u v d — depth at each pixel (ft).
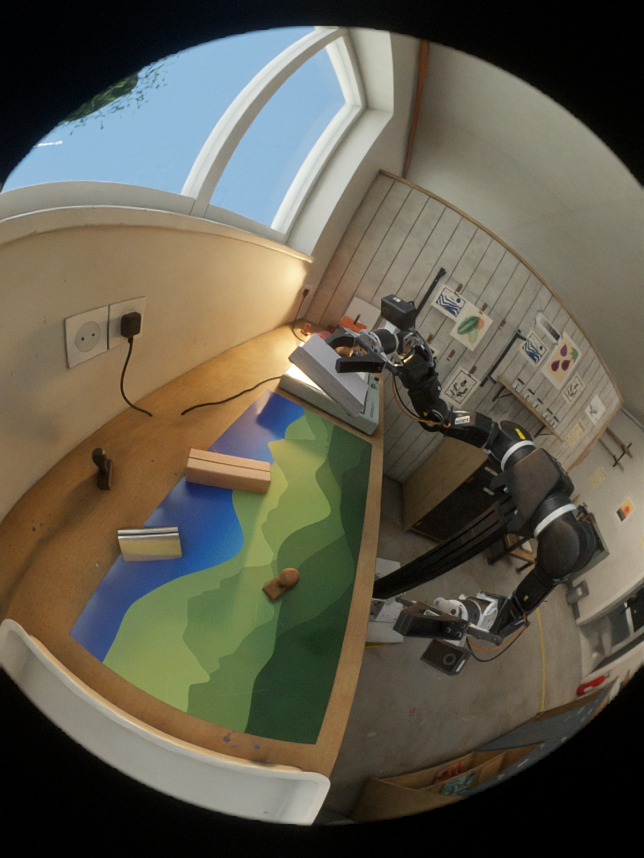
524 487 1.195
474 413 1.741
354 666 0.815
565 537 0.763
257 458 1.642
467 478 4.404
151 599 0.713
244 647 0.740
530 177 1.753
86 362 0.882
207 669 0.587
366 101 1.265
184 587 0.837
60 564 0.537
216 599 0.866
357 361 1.330
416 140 2.780
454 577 4.987
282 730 0.440
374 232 3.916
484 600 0.852
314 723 0.505
